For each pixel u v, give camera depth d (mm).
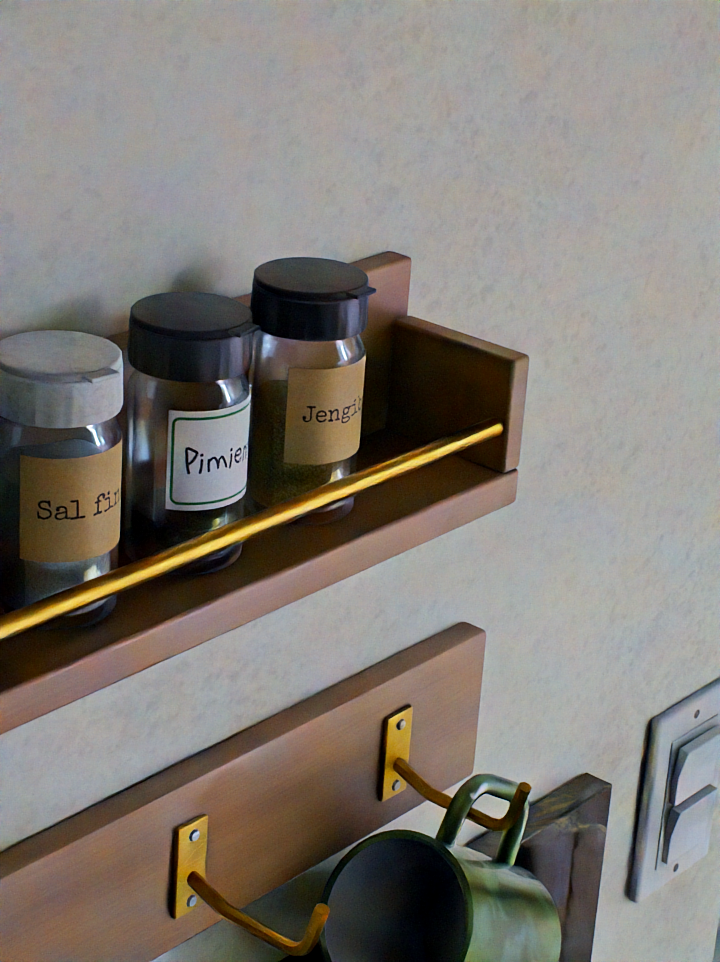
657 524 1233
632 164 1106
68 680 783
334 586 1022
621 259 1124
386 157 958
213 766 971
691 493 1252
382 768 1064
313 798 1031
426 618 1087
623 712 1268
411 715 1067
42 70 797
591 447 1156
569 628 1194
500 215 1034
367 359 967
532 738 1199
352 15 914
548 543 1152
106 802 939
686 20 1104
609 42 1059
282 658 1009
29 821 911
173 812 955
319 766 1027
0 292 813
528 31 1008
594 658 1225
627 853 1324
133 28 824
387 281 961
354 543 887
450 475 950
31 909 903
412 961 1101
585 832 1233
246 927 954
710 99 1143
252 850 1007
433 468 956
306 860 1042
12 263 813
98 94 821
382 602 1055
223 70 867
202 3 847
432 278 1009
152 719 952
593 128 1071
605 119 1076
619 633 1237
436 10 954
